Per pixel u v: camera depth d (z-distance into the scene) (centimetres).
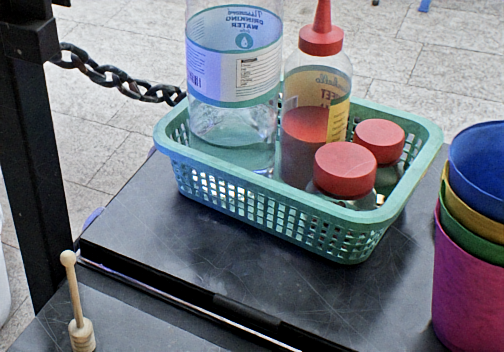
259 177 62.7
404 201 58.7
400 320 58.1
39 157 60.8
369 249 62.5
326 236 62.1
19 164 60.8
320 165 60.7
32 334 60.9
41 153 60.9
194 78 64.2
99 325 61.0
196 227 69.3
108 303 62.8
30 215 64.3
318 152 62.2
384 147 63.5
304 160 68.5
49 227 65.1
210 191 69.3
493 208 45.0
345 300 60.4
